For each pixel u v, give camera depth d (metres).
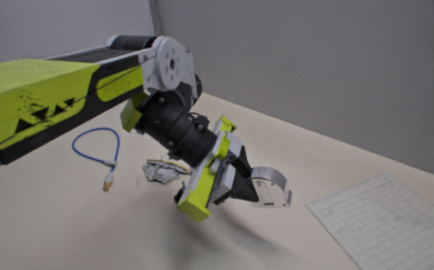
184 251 0.383
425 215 0.419
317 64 0.552
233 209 0.446
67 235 0.414
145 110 0.279
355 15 0.461
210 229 0.414
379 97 0.499
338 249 0.377
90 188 0.503
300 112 0.639
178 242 0.396
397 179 0.491
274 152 0.576
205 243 0.393
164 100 0.282
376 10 0.437
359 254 0.367
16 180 0.531
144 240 0.401
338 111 0.570
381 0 0.426
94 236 0.411
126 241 0.401
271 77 0.649
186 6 0.733
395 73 0.462
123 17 0.762
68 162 0.574
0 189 0.510
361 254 0.367
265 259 0.368
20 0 0.569
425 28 0.405
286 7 0.539
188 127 0.299
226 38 0.688
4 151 0.116
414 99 0.461
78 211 0.455
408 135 0.496
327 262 0.361
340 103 0.558
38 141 0.131
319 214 0.428
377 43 0.459
